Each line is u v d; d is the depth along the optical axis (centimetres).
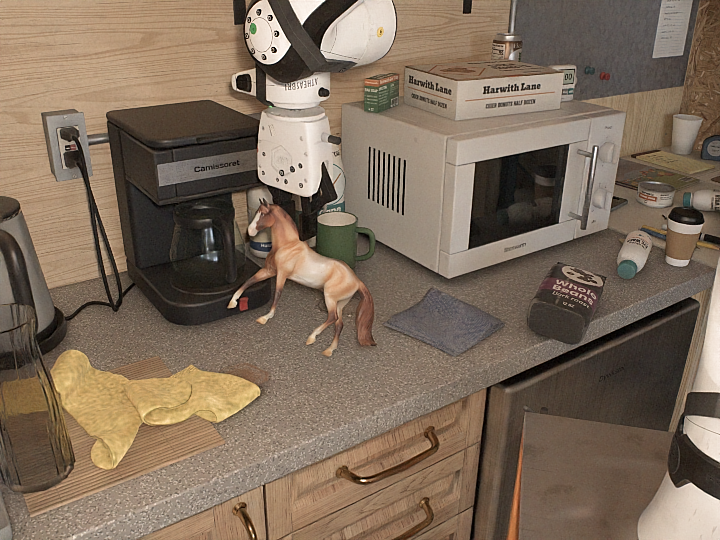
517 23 163.9
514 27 161.8
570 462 80.1
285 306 117.2
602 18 180.6
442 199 120.8
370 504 103.3
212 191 103.9
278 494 91.2
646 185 169.5
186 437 85.0
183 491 76.8
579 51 180.0
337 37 70.1
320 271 93.1
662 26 196.5
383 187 134.4
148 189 102.1
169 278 116.2
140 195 114.0
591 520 71.8
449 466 111.6
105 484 77.2
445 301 114.8
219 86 127.4
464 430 110.6
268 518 91.8
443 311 113.5
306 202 90.5
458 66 137.7
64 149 110.4
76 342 105.6
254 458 82.0
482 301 119.7
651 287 125.5
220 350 104.1
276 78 72.2
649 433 85.1
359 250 139.4
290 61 68.6
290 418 89.2
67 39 109.7
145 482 78.0
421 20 148.1
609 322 116.6
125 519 73.4
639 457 80.9
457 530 120.2
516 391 107.8
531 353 106.3
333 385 96.1
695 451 60.9
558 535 69.9
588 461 80.3
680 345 135.9
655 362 132.2
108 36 113.1
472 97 126.3
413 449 105.4
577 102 144.4
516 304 118.8
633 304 119.4
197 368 99.6
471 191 119.6
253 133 104.1
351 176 143.0
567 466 79.5
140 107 115.8
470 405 108.8
